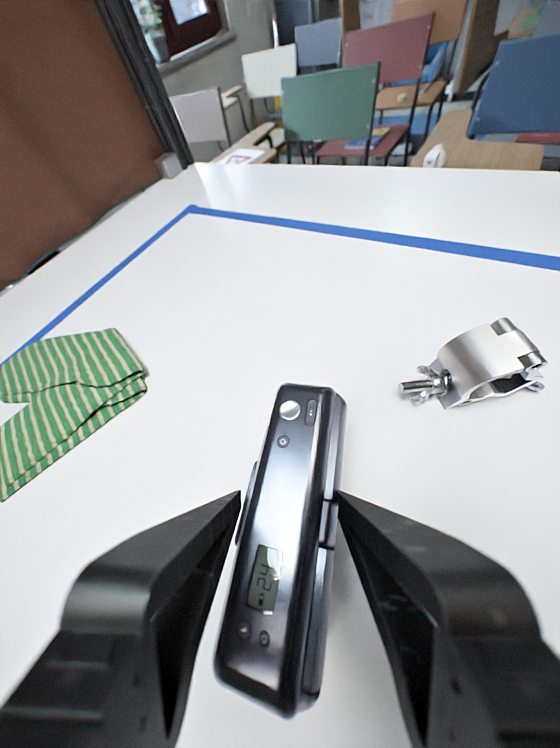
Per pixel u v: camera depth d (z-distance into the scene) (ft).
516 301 0.702
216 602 0.493
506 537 0.453
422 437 0.571
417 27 3.728
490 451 0.528
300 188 1.332
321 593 0.323
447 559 0.198
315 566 0.329
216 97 4.071
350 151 4.405
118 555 0.211
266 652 0.281
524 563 0.430
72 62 1.330
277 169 1.526
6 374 0.995
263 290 0.958
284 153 7.357
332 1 8.856
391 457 0.563
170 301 1.049
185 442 0.692
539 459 0.502
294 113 3.511
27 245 1.495
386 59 4.118
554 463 0.494
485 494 0.492
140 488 0.650
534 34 3.276
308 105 3.350
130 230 1.517
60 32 1.255
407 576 0.207
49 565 0.597
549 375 0.581
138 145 1.693
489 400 0.581
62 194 1.502
